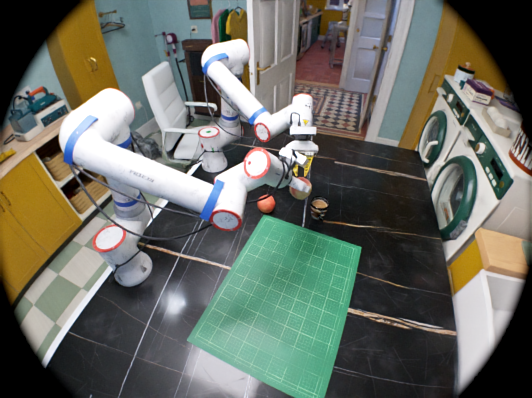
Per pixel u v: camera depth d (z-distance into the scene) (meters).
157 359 0.688
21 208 1.415
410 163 1.396
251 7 1.479
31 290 1.579
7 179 1.268
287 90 2.571
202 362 0.686
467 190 0.987
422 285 0.848
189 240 1.012
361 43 3.674
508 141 0.876
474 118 1.066
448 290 0.827
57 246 1.744
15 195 1.354
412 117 2.201
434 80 1.729
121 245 0.749
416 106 2.126
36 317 1.433
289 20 2.058
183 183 0.540
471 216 0.988
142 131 3.085
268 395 0.625
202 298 0.833
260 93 2.000
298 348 0.712
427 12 1.796
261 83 1.959
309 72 5.090
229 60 0.966
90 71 1.951
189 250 0.976
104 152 0.491
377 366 0.667
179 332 0.749
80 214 1.994
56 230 1.721
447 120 1.439
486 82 1.384
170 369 0.669
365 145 1.534
